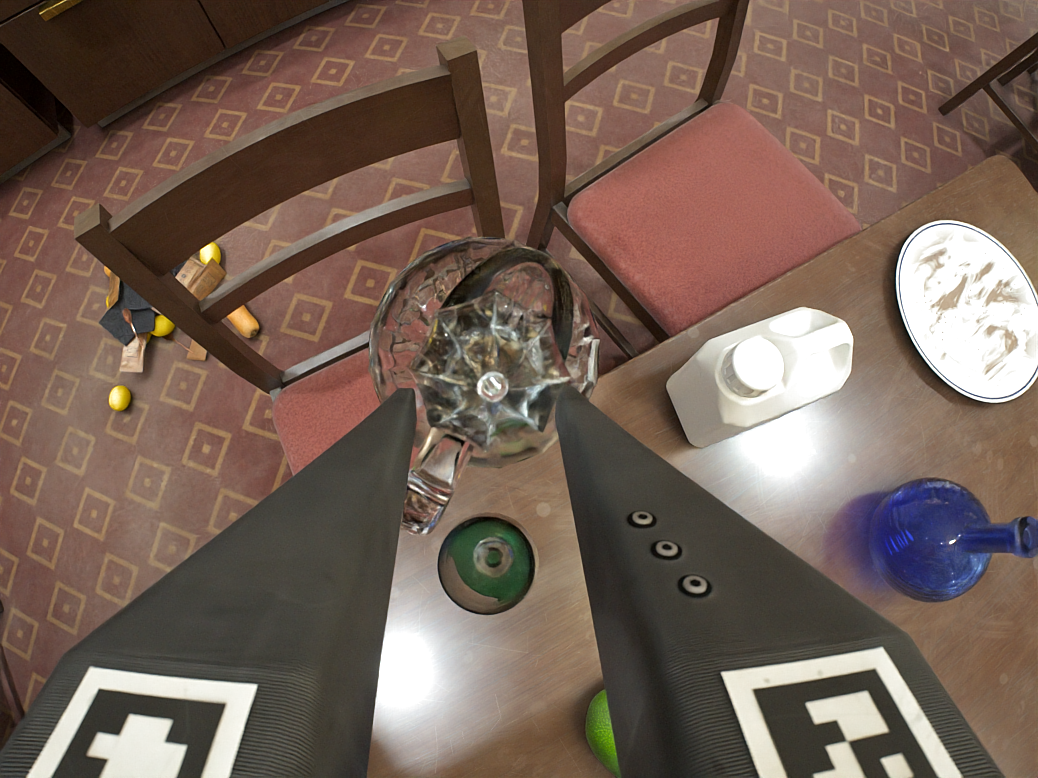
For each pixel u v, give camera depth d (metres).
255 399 1.298
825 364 0.433
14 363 1.329
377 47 1.567
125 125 1.523
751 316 0.574
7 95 1.211
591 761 0.469
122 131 1.517
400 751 0.473
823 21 1.607
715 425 0.451
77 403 1.299
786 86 1.525
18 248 1.423
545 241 1.137
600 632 0.074
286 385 0.903
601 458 0.089
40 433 1.279
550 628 0.501
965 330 0.562
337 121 0.535
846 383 0.555
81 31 1.161
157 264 0.568
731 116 0.963
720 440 0.502
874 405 0.549
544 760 0.470
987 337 0.560
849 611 0.054
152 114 1.529
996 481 0.526
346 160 0.595
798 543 0.516
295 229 1.410
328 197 1.432
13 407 1.297
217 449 1.268
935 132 1.496
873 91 1.530
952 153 1.476
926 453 0.535
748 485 0.531
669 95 1.510
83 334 1.347
